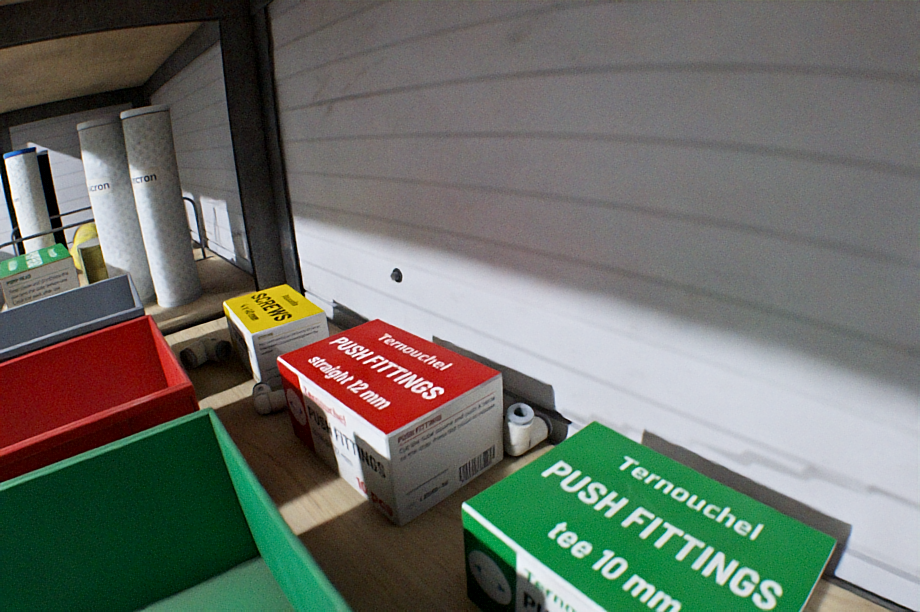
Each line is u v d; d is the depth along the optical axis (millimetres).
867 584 174
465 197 324
